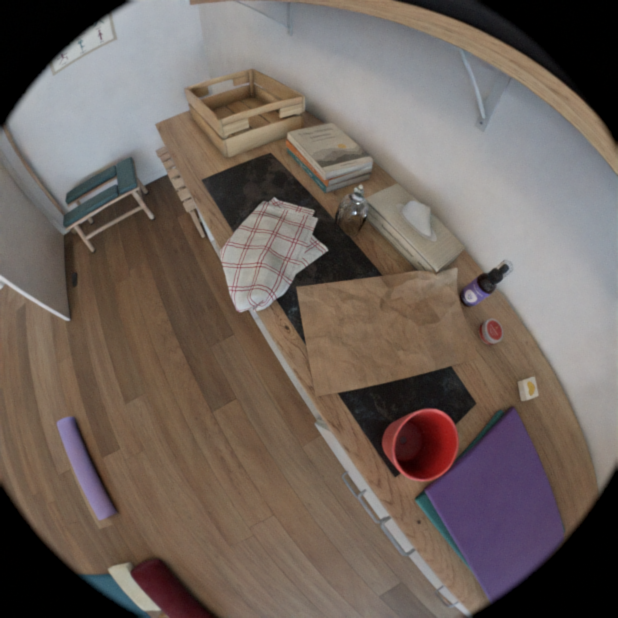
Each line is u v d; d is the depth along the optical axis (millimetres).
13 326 1326
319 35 542
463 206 537
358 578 896
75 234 1669
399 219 537
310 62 653
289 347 472
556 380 450
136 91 1213
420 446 396
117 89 1113
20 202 1071
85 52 721
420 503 353
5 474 842
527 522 301
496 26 101
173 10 830
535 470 348
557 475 357
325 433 829
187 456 1136
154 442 1149
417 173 605
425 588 835
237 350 1370
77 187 1390
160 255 1593
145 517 974
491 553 284
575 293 362
